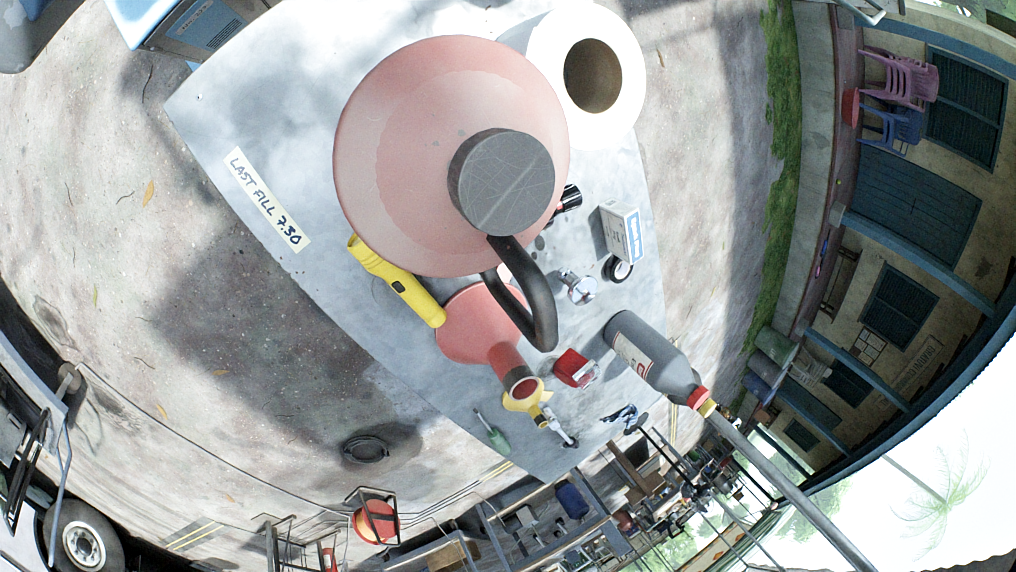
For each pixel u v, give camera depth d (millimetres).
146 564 1116
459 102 162
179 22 231
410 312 433
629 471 2087
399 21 266
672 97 1345
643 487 1948
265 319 1026
